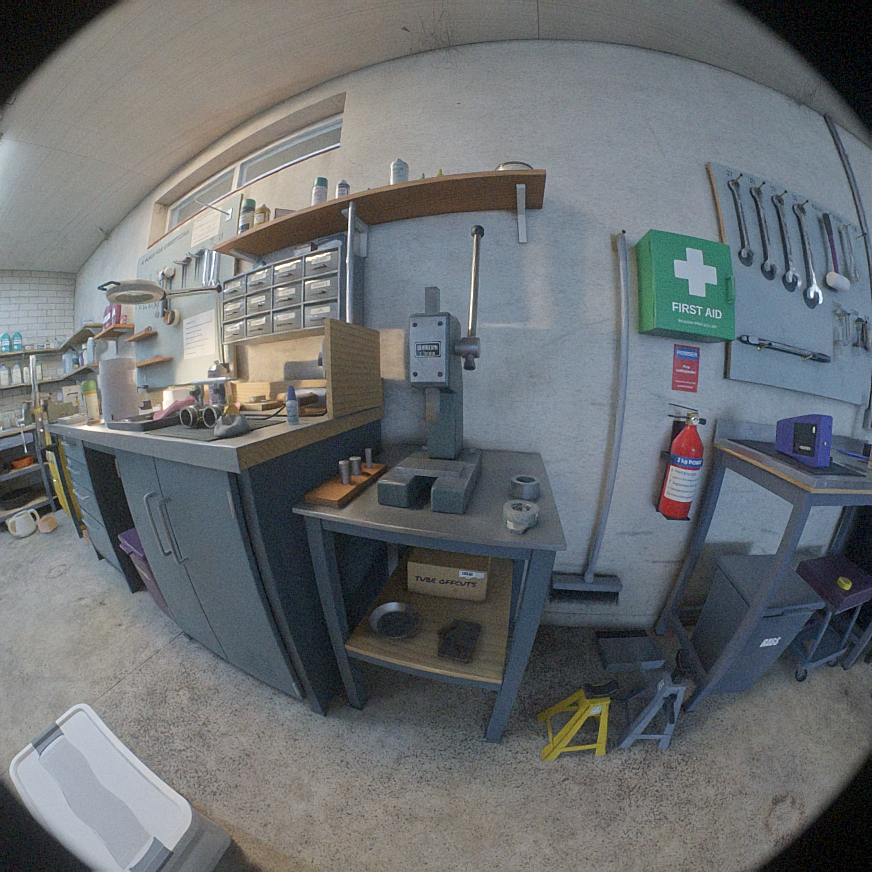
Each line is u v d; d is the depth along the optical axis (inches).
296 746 22.86
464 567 32.13
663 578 36.15
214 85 23.49
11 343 48.61
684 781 13.26
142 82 15.05
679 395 30.70
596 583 36.87
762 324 23.43
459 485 21.47
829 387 20.59
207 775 16.08
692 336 26.18
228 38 14.58
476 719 27.93
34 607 26.10
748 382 26.89
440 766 21.96
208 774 16.24
